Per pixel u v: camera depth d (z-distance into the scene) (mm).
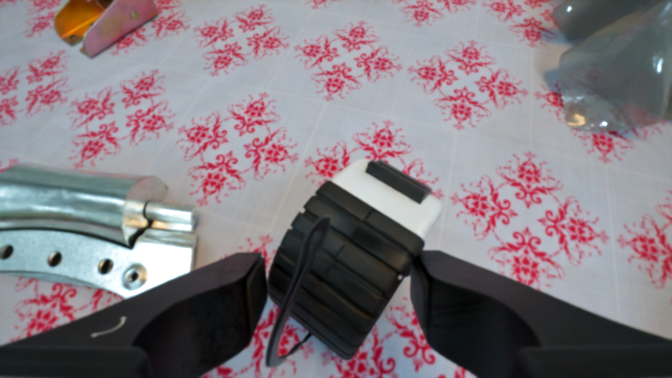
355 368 142
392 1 273
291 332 150
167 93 226
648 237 168
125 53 248
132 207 160
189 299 80
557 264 162
